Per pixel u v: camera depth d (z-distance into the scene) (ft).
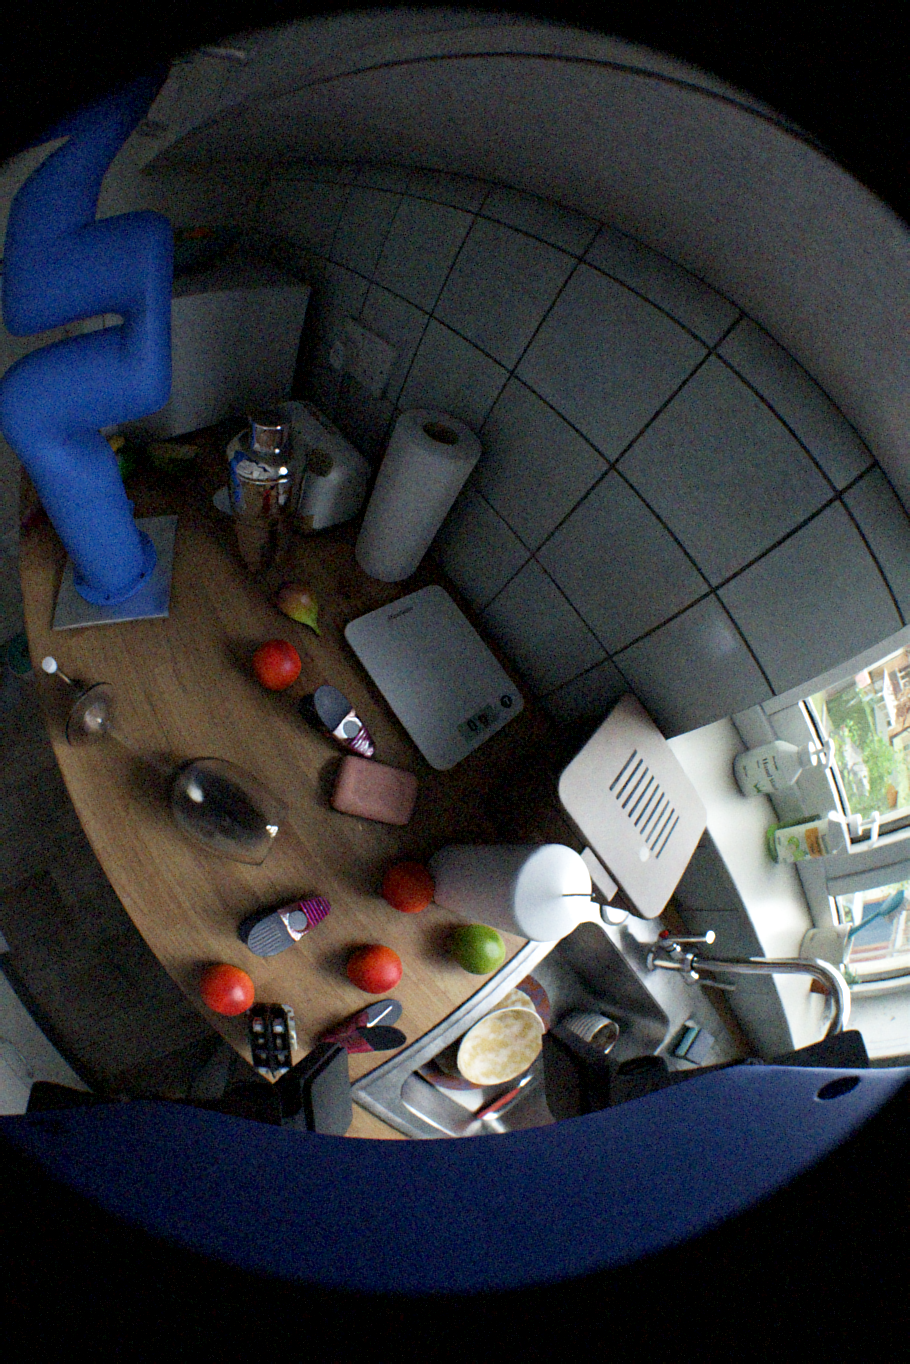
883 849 0.869
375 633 1.611
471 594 1.872
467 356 1.232
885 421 0.234
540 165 0.327
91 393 0.608
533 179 0.456
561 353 0.973
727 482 0.799
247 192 1.298
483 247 0.893
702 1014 1.281
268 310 1.384
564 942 1.696
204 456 1.776
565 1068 0.172
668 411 0.832
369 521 1.579
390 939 1.163
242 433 1.086
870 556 0.525
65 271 0.312
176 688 1.285
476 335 1.151
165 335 0.656
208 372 1.508
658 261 0.570
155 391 0.740
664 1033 1.206
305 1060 0.191
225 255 1.463
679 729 1.254
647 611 1.193
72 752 1.026
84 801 0.979
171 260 0.512
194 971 0.878
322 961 1.053
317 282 1.558
